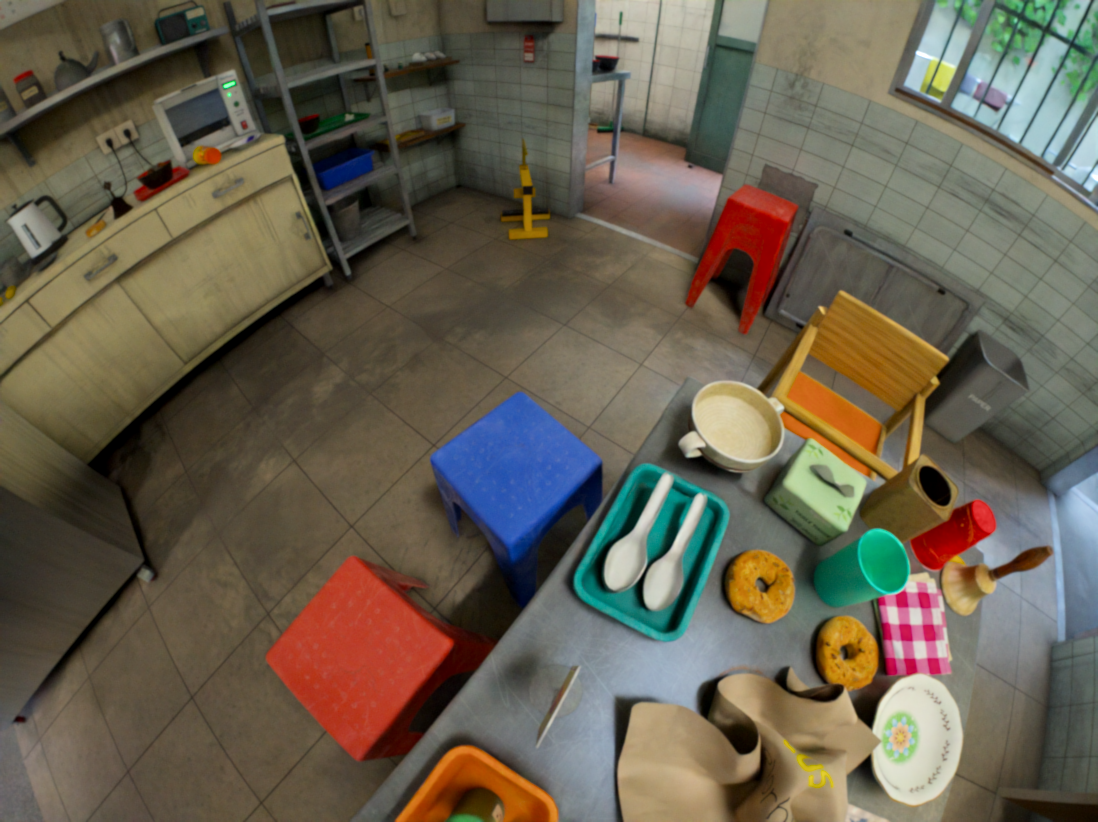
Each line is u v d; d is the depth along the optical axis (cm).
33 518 54.7
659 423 55.1
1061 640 82.3
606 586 39.1
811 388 82.6
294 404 143.4
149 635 84.3
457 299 183.1
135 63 69.8
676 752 29.9
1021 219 88.6
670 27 270.5
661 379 156.2
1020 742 65.2
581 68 164.3
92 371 98.2
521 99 191.5
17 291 64.4
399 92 188.1
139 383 118.5
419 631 59.7
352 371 154.4
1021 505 120.8
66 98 58.3
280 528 112.7
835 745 29.0
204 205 110.4
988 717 73.6
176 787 59.7
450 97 215.0
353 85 163.8
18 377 71.5
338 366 156.0
